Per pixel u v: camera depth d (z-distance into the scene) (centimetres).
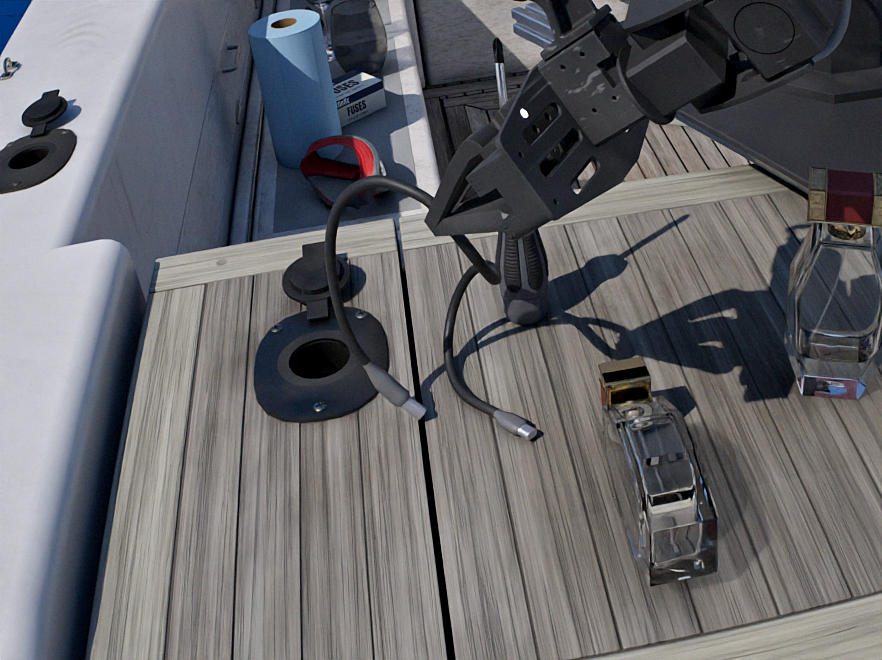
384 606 57.3
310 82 162.8
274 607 58.1
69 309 77.4
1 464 64.3
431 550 60.2
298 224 157.3
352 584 58.9
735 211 83.6
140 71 117.6
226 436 70.1
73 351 73.1
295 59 160.0
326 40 214.5
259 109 192.0
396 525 62.0
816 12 42.7
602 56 46.7
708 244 80.5
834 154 81.7
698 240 81.1
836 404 64.8
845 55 90.3
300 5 233.8
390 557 60.1
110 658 56.1
